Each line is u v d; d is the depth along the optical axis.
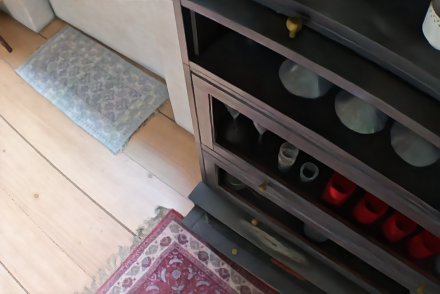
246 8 0.482
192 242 1.647
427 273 0.791
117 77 2.066
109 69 2.094
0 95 2.058
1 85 2.093
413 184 0.589
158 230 1.675
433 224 0.602
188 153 1.850
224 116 1.050
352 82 0.425
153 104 1.975
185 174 1.801
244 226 1.218
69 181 1.799
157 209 1.723
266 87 0.681
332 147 0.635
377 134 0.633
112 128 1.917
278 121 0.690
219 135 1.024
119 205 1.737
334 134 0.635
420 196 0.579
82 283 1.572
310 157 0.988
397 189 0.600
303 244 1.138
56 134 1.919
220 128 1.034
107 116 1.951
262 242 1.193
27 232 1.679
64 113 1.972
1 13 2.416
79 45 2.192
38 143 1.898
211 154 1.040
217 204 1.254
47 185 1.788
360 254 0.916
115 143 1.878
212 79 0.715
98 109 1.972
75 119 1.950
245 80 0.689
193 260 1.612
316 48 0.449
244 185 1.276
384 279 1.118
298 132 0.669
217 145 0.958
